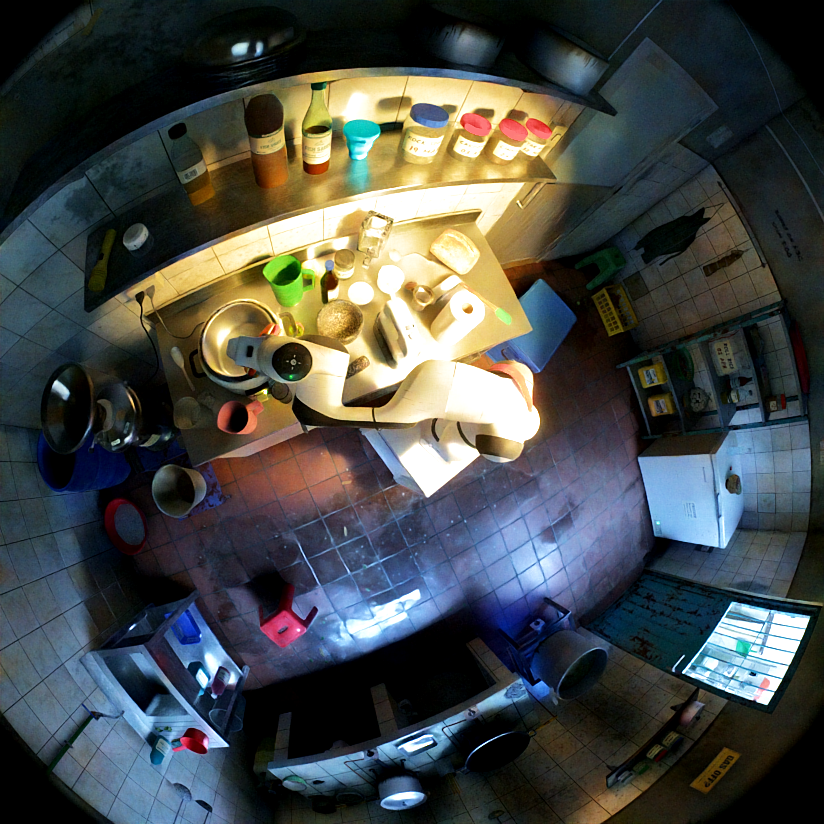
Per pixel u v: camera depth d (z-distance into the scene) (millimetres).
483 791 894
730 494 1603
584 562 2175
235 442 1050
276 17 183
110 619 1026
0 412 646
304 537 1789
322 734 1364
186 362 1040
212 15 170
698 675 1783
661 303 2139
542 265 2445
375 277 1243
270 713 1503
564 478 2216
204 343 886
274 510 1773
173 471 1435
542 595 2061
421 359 1237
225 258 954
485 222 1478
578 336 2420
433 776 1105
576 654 1380
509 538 2062
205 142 482
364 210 1060
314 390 613
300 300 1157
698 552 1959
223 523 1690
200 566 1608
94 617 909
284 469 1820
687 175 1272
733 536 1758
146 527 1484
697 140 840
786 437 1238
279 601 1692
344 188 638
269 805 830
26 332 533
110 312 809
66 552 946
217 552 1651
